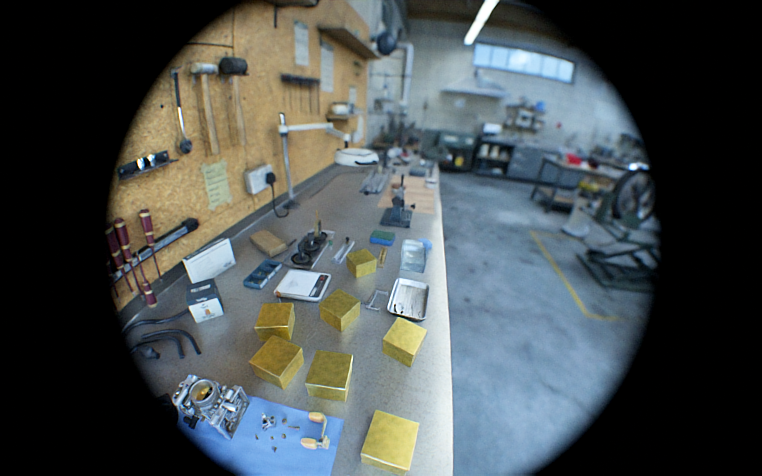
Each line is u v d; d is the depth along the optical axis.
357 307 0.635
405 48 2.455
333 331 0.611
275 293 0.660
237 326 0.595
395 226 1.147
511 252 2.765
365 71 2.337
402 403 0.467
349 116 1.660
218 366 0.494
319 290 0.715
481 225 3.346
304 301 0.693
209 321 0.597
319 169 1.668
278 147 1.151
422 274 0.840
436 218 1.258
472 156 6.038
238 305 0.657
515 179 5.618
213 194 0.803
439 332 0.630
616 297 2.129
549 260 2.664
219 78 0.720
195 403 0.344
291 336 0.587
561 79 4.873
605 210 2.127
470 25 4.653
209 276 0.728
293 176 1.339
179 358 0.493
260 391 0.461
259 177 0.989
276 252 0.866
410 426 0.384
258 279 0.753
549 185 5.520
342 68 1.749
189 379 0.374
